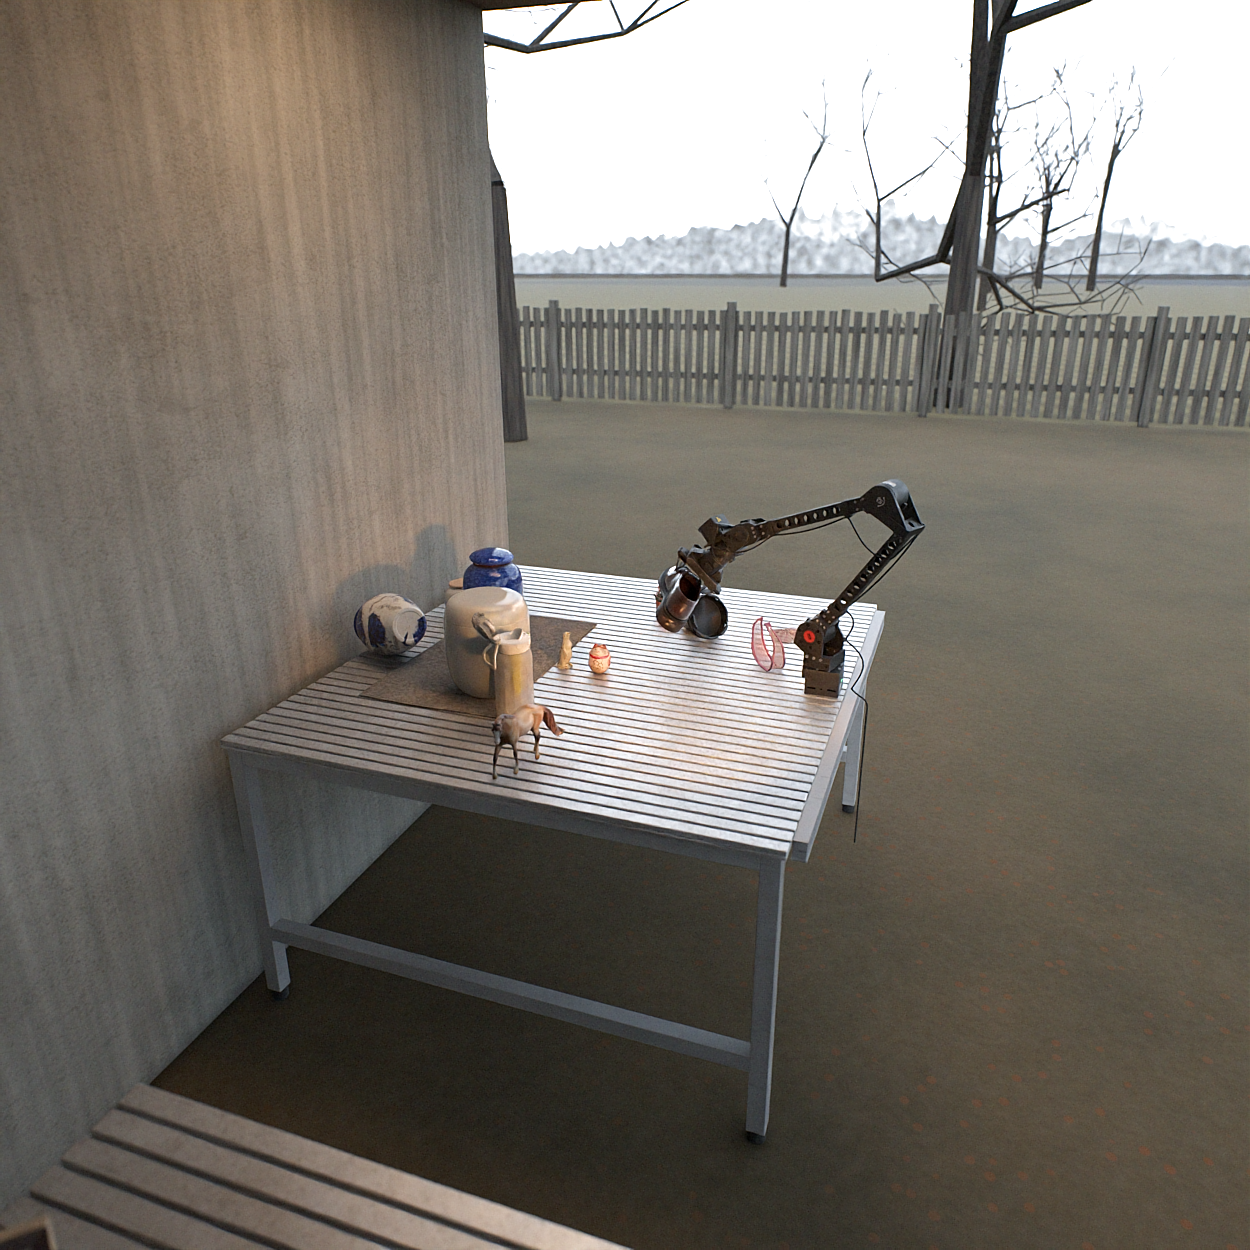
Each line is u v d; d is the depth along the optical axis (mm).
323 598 2587
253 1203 1094
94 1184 1117
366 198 2570
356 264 2561
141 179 1881
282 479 2375
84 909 1947
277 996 2414
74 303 1772
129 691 1994
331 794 2724
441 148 2893
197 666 2171
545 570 3353
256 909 2327
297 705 2332
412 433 2916
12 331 1663
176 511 2061
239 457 2224
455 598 2306
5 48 1596
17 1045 1833
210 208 2057
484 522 3434
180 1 1922
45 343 1725
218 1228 1078
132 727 2013
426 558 3078
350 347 2577
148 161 1892
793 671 2519
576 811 1884
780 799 1919
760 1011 1899
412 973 2211
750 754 2097
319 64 2334
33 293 1692
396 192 2698
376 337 2684
